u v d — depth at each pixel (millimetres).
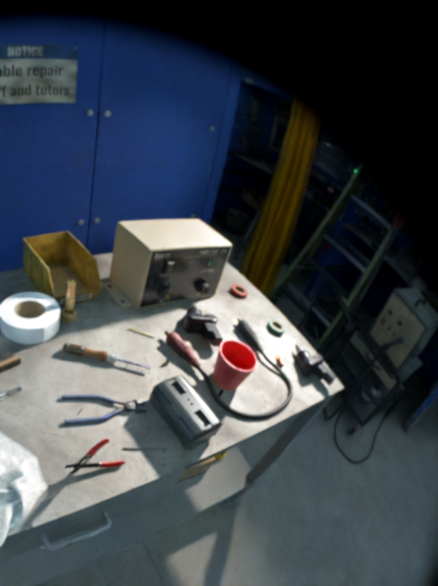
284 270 2965
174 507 1443
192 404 800
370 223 1986
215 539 1587
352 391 1638
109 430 840
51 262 1174
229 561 1526
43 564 1319
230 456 1571
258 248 3069
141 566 1528
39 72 656
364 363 1830
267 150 2290
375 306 2576
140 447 818
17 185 974
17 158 894
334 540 1544
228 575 1490
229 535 1595
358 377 1750
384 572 1398
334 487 1717
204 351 988
